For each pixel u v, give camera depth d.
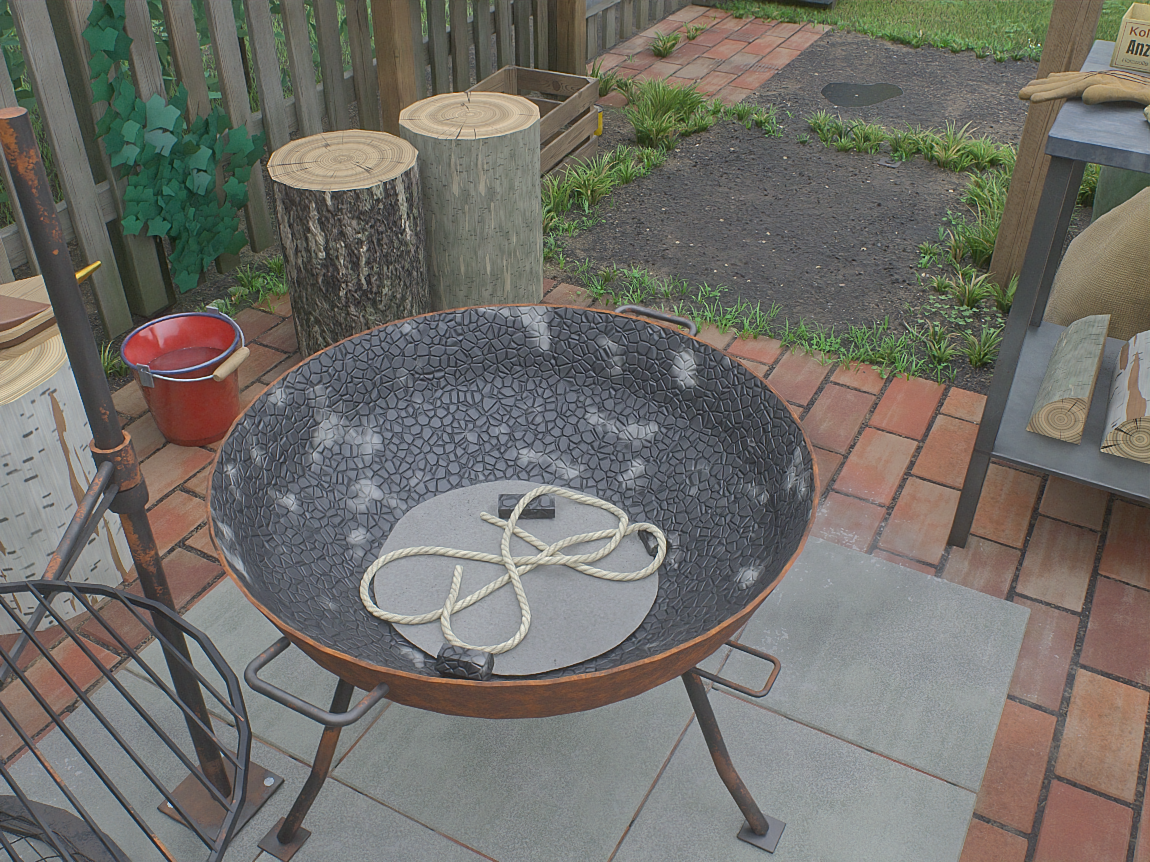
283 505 1.349
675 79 3.863
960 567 1.831
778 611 1.743
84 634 1.709
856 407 2.213
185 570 1.823
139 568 1.195
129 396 2.242
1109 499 1.983
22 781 1.477
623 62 4.023
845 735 1.545
